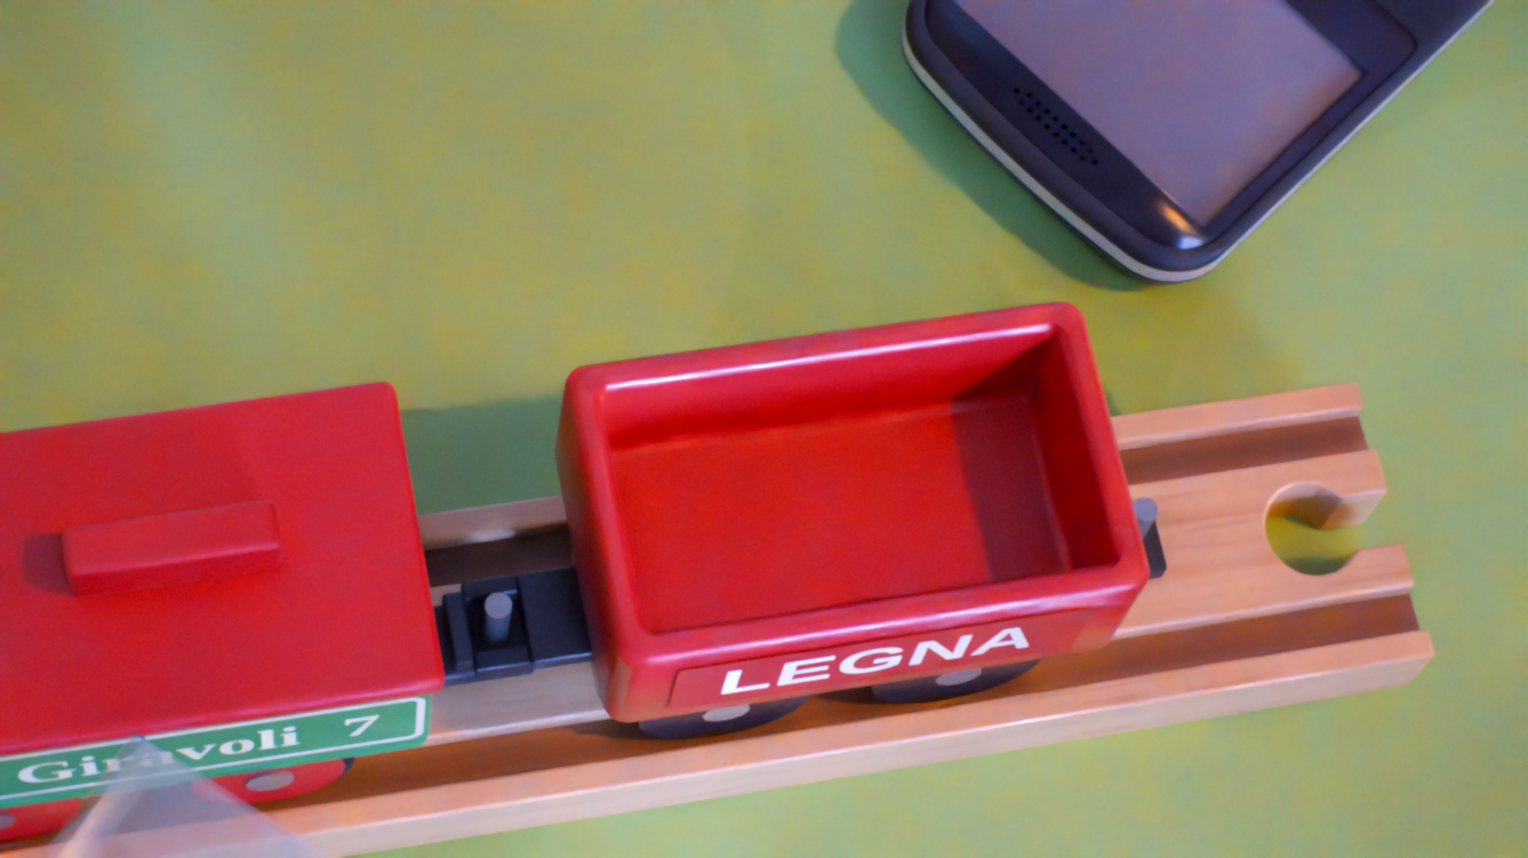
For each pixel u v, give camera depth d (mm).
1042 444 407
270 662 363
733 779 416
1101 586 382
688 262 454
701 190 458
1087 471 390
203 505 369
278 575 367
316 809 404
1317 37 466
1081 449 391
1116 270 461
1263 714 436
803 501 401
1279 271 464
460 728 410
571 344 447
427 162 455
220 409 374
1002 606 380
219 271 445
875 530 401
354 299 446
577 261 452
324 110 457
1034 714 420
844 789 426
